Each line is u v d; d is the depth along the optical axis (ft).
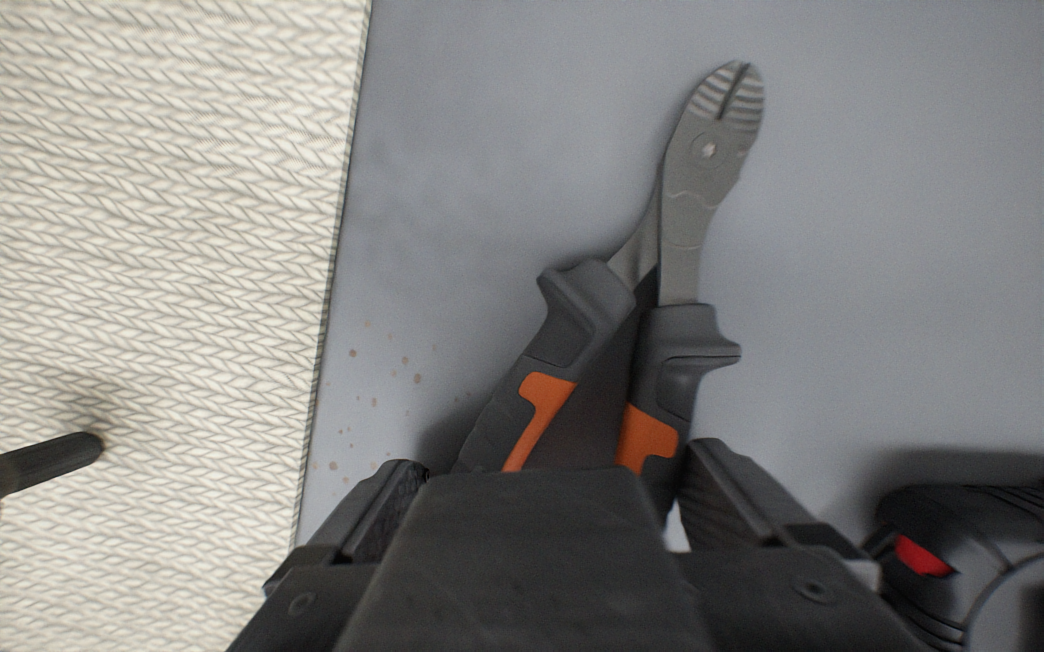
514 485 0.171
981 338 0.397
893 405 0.413
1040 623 0.338
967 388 0.404
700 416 0.434
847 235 0.397
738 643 0.164
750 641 0.164
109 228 0.458
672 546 0.456
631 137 0.405
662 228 0.373
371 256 0.447
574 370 0.366
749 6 0.379
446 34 0.409
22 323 0.486
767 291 0.411
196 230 0.448
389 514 0.343
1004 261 0.386
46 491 0.514
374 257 0.447
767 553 0.207
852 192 0.391
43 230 0.467
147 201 0.449
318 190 0.429
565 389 0.370
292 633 0.194
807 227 0.399
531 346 0.384
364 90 0.424
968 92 0.371
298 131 0.423
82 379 0.488
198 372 0.471
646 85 0.397
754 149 0.395
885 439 0.418
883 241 0.394
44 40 0.437
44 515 0.520
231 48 0.418
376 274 0.449
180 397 0.477
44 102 0.446
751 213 0.403
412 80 0.418
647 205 0.411
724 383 0.427
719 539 0.318
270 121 0.424
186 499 0.495
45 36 0.436
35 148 0.455
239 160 0.433
